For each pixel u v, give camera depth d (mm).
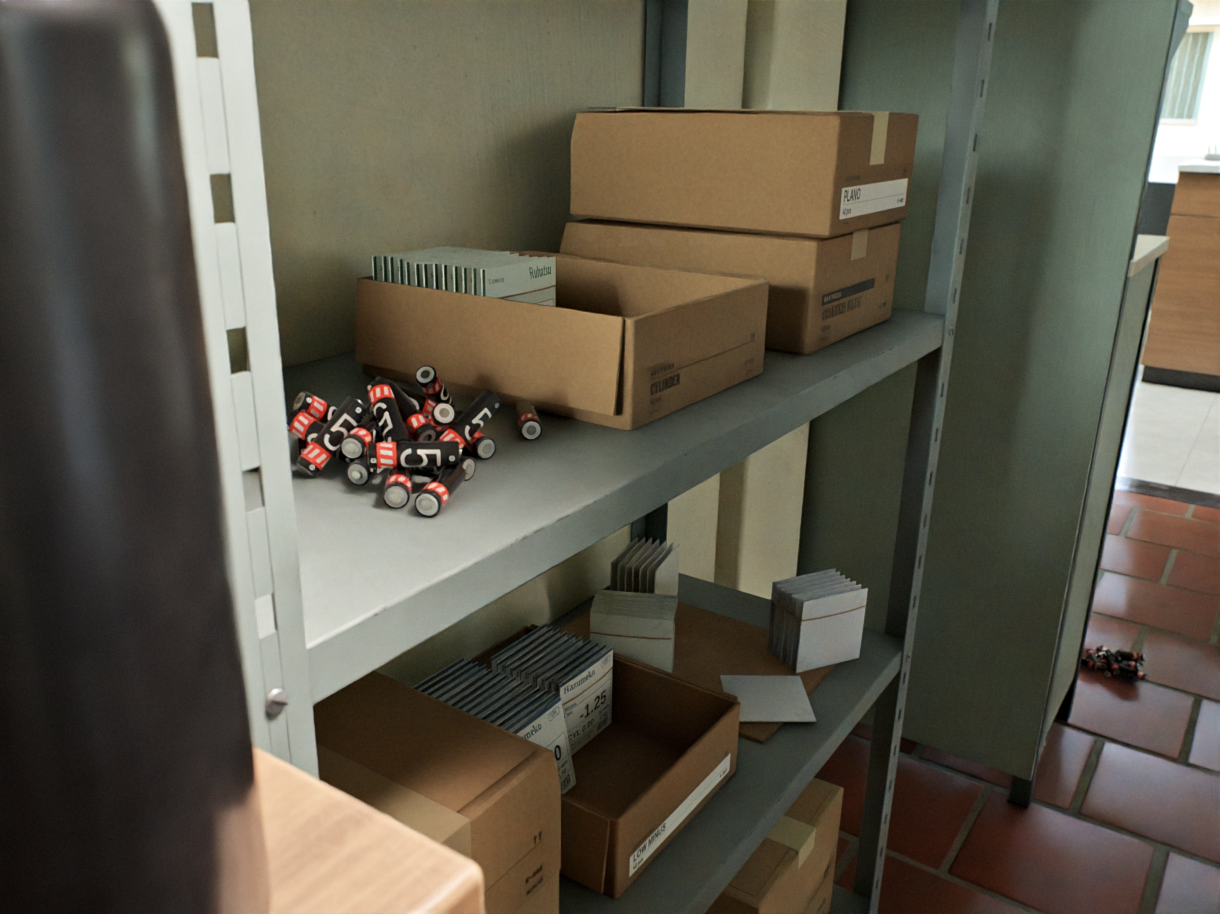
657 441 658
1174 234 4156
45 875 163
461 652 1111
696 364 733
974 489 1598
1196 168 4041
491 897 624
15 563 148
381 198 886
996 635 1642
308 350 853
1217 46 14806
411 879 239
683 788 868
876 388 1644
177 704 176
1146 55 1318
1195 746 1881
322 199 834
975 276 1511
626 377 666
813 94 1453
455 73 928
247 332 349
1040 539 1562
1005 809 1703
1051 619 1585
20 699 153
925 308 1092
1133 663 2093
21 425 143
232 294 341
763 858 1133
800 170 853
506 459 621
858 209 897
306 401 609
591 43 1083
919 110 1493
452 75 926
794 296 878
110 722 164
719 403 745
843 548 1755
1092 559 1784
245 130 332
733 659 1149
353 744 655
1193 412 3978
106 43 144
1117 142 1362
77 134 142
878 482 1686
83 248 145
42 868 162
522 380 703
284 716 399
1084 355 1456
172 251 164
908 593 1192
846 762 1819
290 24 775
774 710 1037
